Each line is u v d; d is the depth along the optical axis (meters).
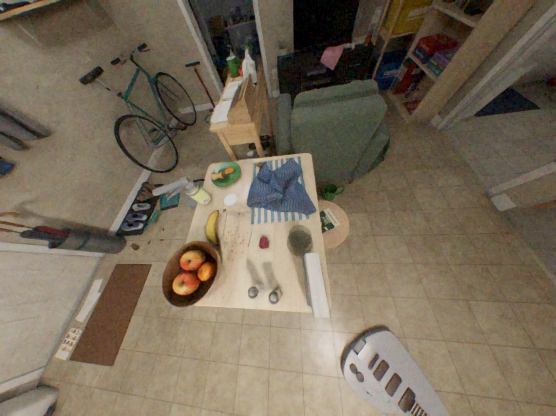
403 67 1.606
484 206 1.118
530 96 1.519
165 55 1.940
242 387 0.887
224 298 0.469
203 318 1.092
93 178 1.442
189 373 0.959
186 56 1.945
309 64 2.000
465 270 0.962
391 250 1.088
